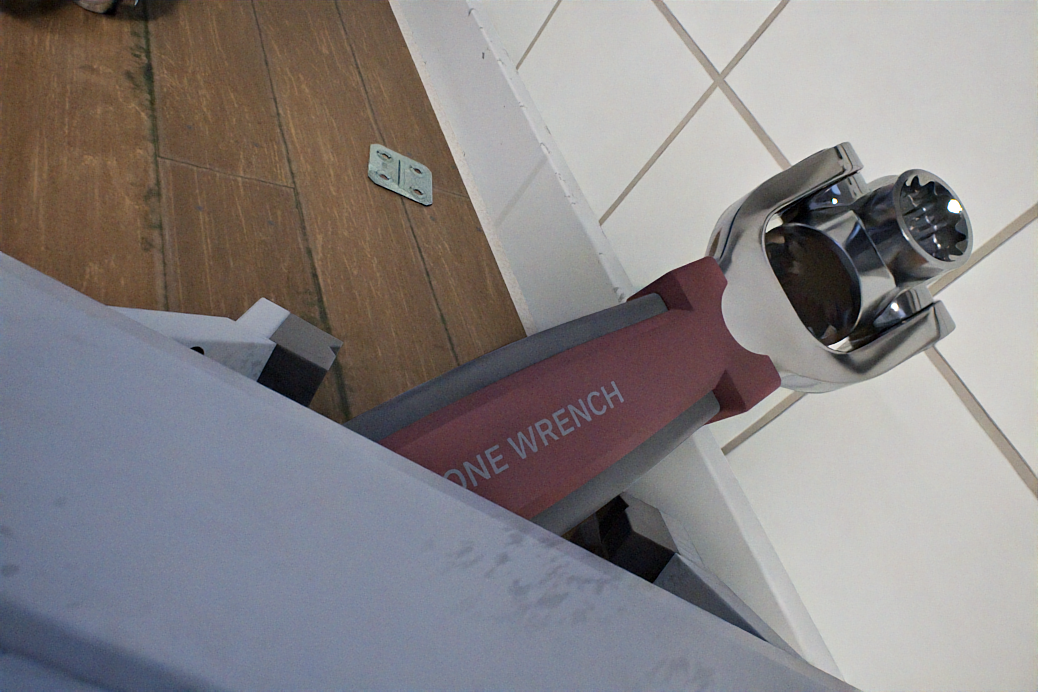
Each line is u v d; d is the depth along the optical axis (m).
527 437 0.113
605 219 0.415
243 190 0.347
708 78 0.367
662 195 0.383
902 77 0.290
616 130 0.416
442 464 0.107
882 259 0.150
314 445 0.067
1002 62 0.262
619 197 0.408
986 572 0.249
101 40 0.359
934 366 0.269
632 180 0.401
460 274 0.399
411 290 0.368
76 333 0.061
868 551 0.281
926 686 0.260
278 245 0.336
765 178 0.335
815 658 0.268
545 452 0.114
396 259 0.377
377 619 0.052
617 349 0.125
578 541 0.133
